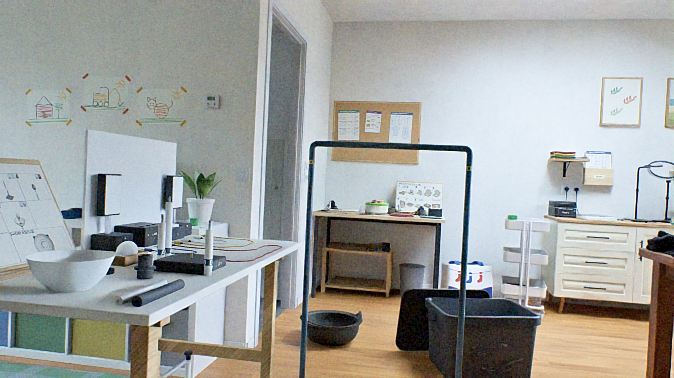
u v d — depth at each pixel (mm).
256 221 3005
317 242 4393
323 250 4598
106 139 1825
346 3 4451
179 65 2975
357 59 4951
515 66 4694
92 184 1761
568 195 4625
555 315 4164
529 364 2714
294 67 3972
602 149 4570
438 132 4823
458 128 4790
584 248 4139
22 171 1477
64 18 3104
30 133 3155
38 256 1215
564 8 4324
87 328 2682
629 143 4531
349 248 4624
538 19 4638
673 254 2312
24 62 3157
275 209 4231
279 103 4236
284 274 4005
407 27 4863
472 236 4779
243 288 2921
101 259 1278
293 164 3972
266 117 3059
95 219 1786
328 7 4577
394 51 4888
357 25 4948
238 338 2930
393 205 4906
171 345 2190
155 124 3006
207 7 2940
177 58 2977
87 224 1745
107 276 1347
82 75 3087
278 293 4256
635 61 4514
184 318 2586
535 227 4035
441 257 4831
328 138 5011
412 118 4855
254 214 2963
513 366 2704
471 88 4765
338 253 5006
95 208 1783
